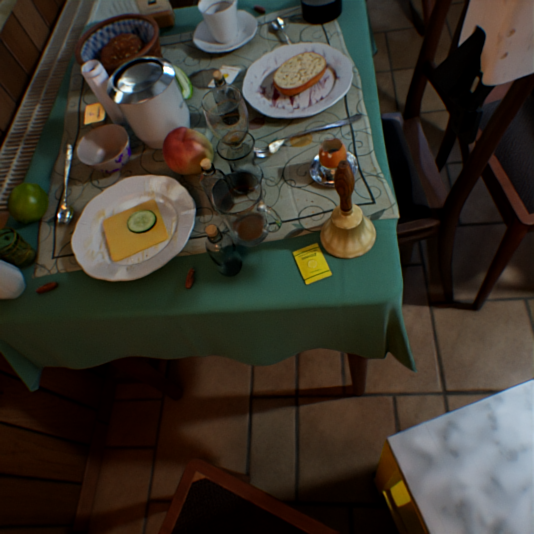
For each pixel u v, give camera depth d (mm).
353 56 864
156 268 666
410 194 1019
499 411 503
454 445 493
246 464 1234
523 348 1262
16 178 894
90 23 1088
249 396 1326
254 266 664
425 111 1774
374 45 1104
